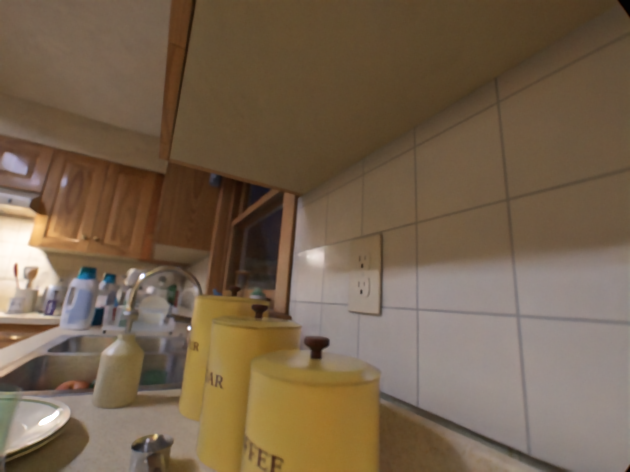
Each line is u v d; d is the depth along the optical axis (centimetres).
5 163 197.4
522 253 24.9
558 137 23.9
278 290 68.3
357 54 28.4
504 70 28.8
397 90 32.7
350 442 21.5
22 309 178.7
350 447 21.5
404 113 36.5
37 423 38.5
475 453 22.7
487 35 25.3
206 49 29.0
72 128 217.6
